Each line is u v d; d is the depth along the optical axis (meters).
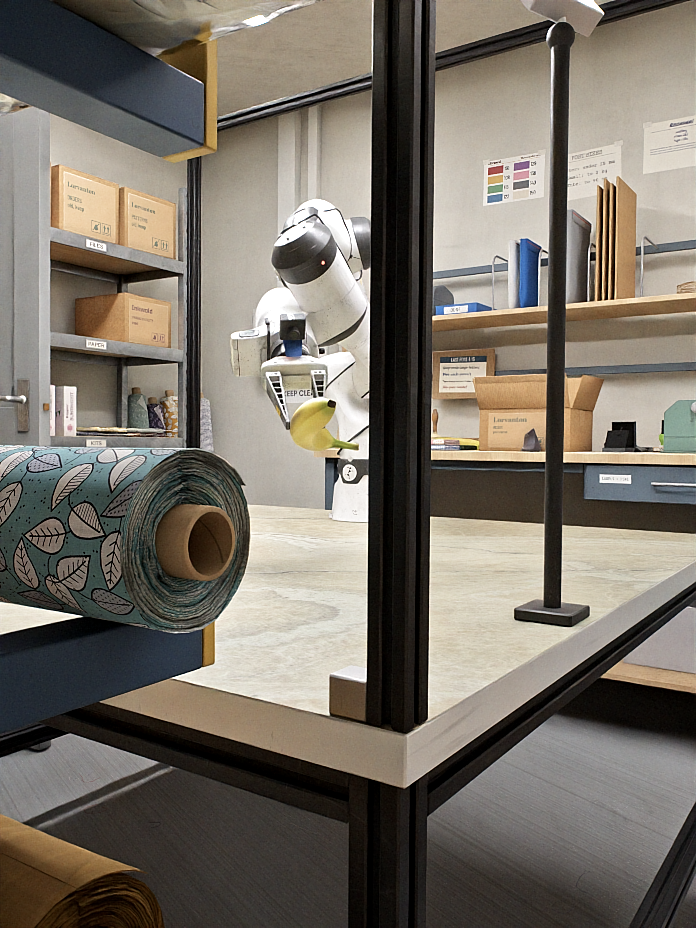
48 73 0.408
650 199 2.968
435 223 3.457
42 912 0.381
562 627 0.781
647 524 2.993
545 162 3.185
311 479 3.844
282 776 0.569
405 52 0.483
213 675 0.611
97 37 0.433
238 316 4.079
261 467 4.013
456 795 2.061
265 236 3.974
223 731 0.575
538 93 3.196
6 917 0.384
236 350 1.175
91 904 0.403
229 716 0.571
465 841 1.823
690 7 2.881
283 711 0.544
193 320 2.332
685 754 2.347
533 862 1.734
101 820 1.909
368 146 3.636
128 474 0.411
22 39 0.395
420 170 0.499
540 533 1.599
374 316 0.498
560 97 0.800
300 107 2.128
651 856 1.764
